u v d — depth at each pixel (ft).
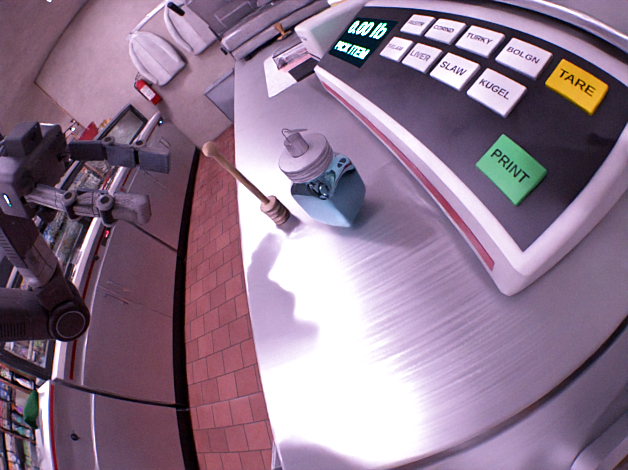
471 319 0.437
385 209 0.677
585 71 0.189
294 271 0.727
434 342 0.455
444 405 0.378
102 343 3.201
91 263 3.800
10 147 0.360
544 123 0.278
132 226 5.231
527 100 0.304
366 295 0.585
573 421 0.254
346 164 0.582
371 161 0.793
